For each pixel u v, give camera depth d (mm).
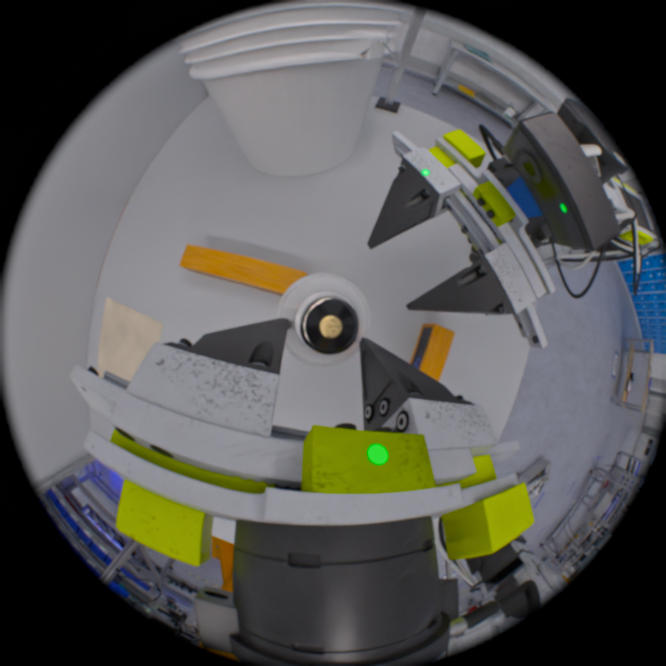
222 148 357
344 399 388
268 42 61
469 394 401
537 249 259
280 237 373
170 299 366
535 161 51
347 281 138
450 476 53
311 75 129
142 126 219
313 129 239
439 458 58
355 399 389
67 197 130
